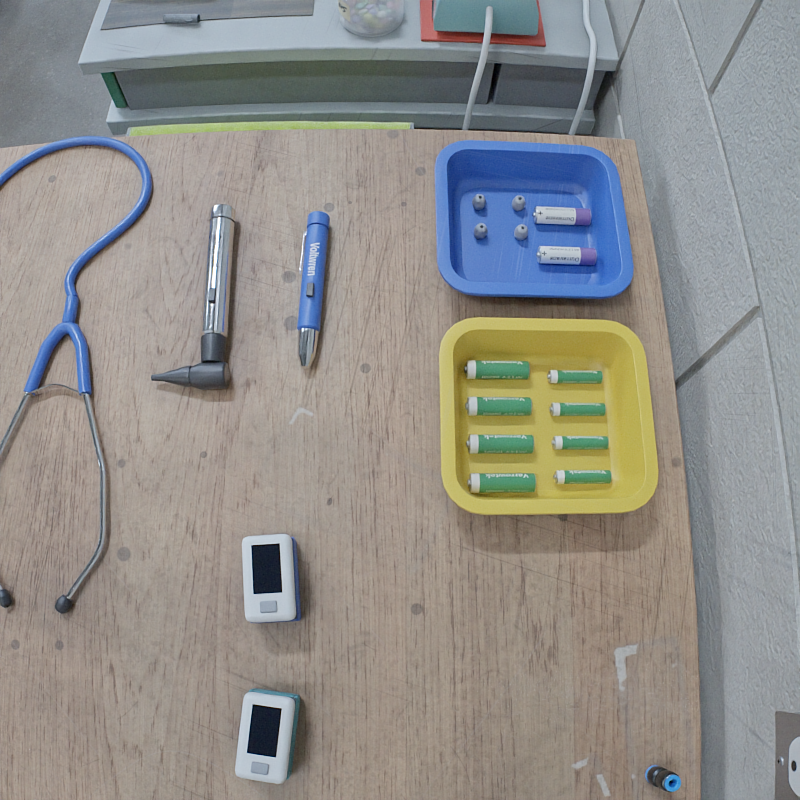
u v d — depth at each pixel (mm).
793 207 428
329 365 569
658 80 653
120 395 558
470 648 502
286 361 570
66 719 476
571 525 531
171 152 635
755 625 472
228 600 509
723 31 502
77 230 607
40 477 535
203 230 608
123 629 500
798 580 426
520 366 552
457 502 496
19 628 496
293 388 563
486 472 541
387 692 491
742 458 508
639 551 525
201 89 808
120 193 620
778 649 436
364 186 624
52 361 567
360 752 476
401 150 638
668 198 649
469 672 496
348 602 511
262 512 531
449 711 487
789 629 425
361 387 564
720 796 490
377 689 491
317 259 580
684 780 469
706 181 562
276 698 453
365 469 543
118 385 561
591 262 589
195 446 546
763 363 477
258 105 838
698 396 591
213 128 733
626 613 510
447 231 565
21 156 636
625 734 481
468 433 550
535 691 492
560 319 542
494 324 539
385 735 481
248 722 446
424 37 733
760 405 482
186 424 551
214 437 549
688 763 473
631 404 532
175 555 519
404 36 738
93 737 473
